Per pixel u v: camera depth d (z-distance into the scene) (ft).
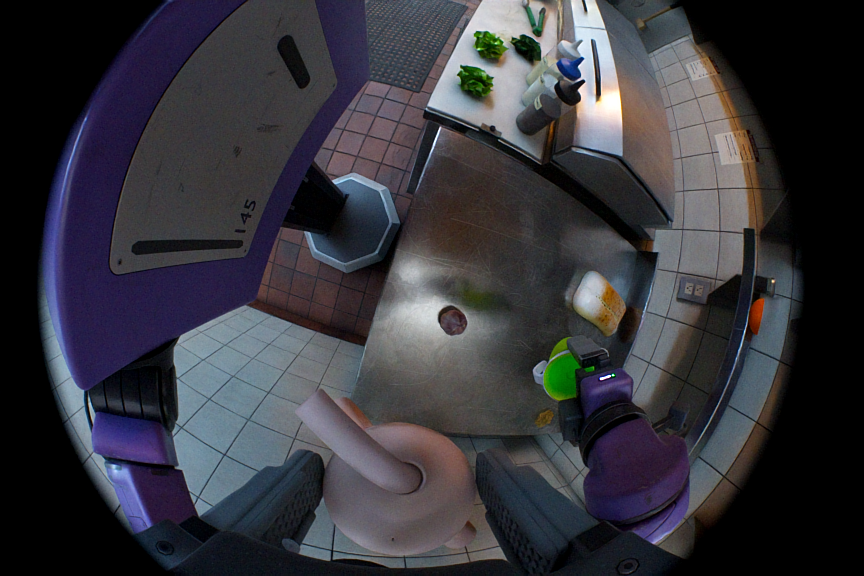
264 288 4.131
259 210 0.548
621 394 0.435
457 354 1.642
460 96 1.284
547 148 1.448
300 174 0.686
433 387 1.664
